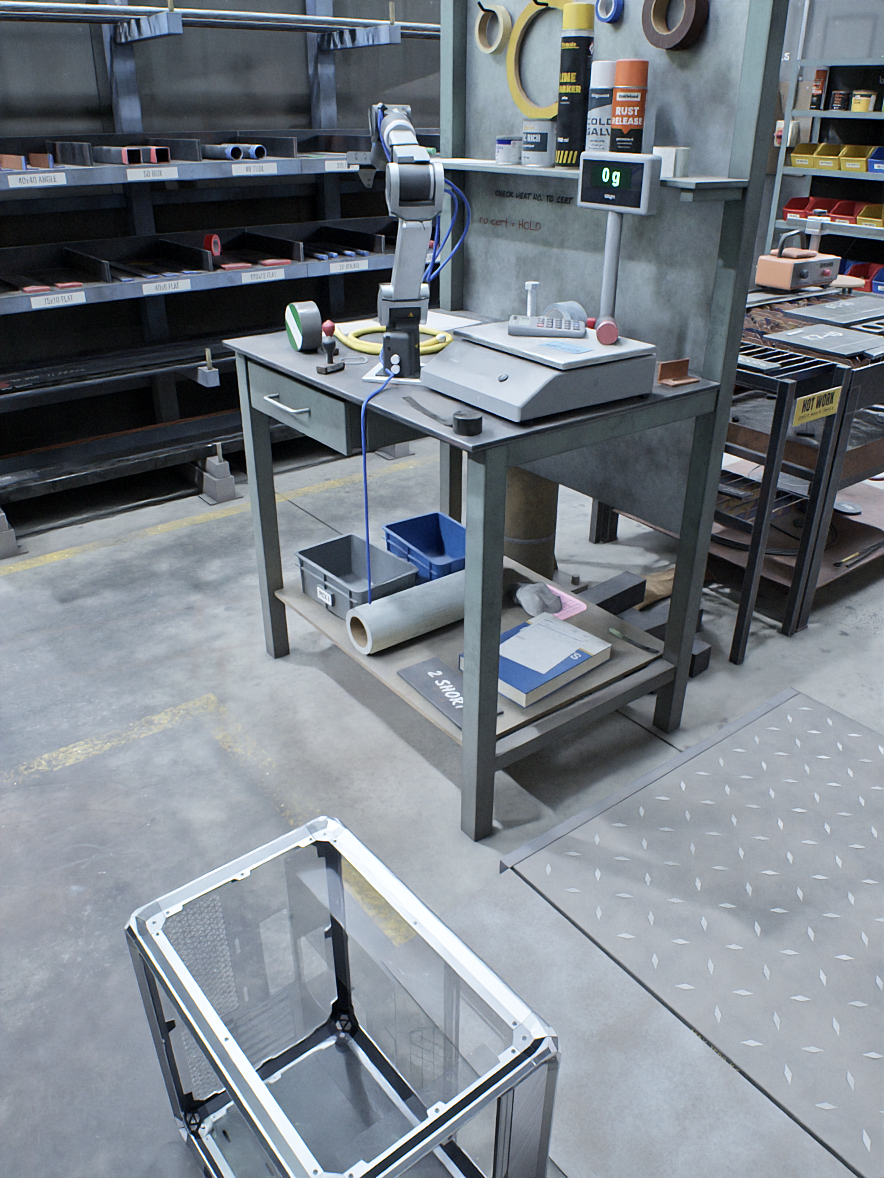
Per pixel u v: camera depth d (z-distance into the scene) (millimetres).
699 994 1493
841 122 4728
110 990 1543
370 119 1652
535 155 1861
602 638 2195
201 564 3011
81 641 2571
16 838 1868
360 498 3526
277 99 3563
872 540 2912
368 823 1922
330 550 2412
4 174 2591
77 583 2886
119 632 2617
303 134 3595
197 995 999
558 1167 1280
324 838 1222
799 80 4839
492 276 2290
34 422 3478
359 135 3412
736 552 2824
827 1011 1460
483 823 1864
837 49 4623
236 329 3720
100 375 3109
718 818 1873
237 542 3164
